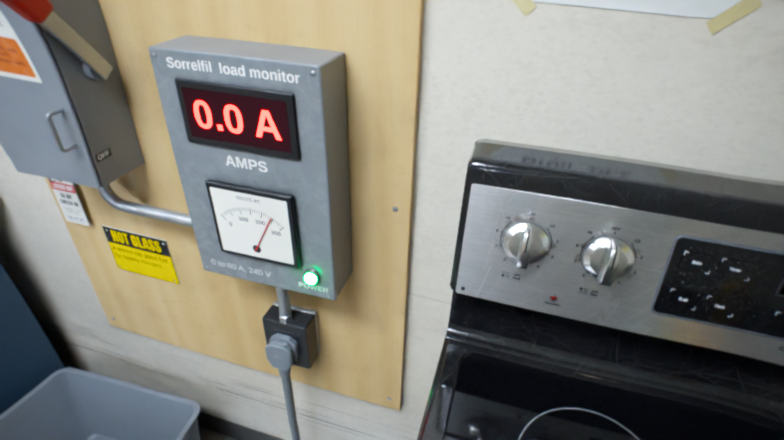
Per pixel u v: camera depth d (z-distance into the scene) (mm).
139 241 1119
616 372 584
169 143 928
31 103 806
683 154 675
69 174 878
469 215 527
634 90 649
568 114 693
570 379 579
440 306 975
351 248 927
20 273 1414
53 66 748
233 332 1210
